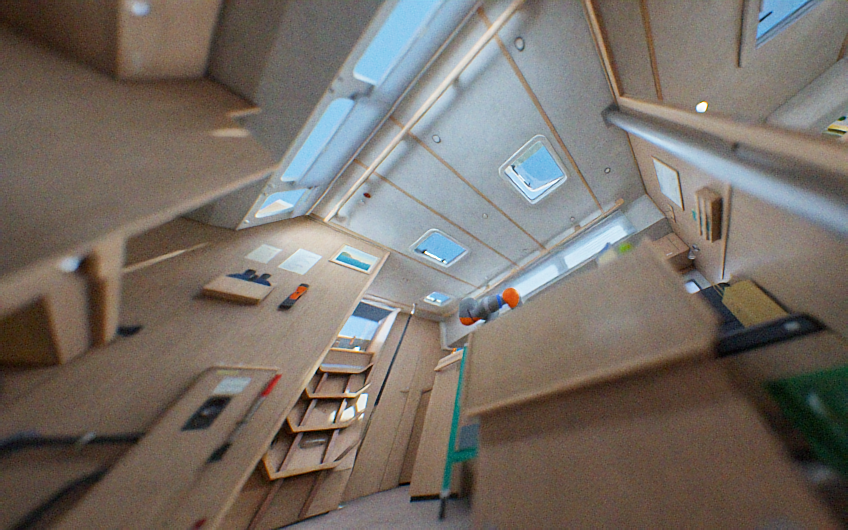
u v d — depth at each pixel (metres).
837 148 0.461
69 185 0.494
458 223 2.056
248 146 0.822
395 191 1.708
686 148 0.845
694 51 1.282
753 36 1.242
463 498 1.152
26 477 0.689
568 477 0.556
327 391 2.103
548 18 1.120
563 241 2.395
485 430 0.787
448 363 1.791
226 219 1.294
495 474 0.676
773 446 0.393
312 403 1.891
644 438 0.508
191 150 0.689
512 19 1.102
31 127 0.493
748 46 1.275
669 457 0.466
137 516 0.750
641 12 1.119
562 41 1.196
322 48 0.847
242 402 1.030
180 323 1.046
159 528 0.797
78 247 0.465
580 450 0.573
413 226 1.998
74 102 0.557
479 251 2.407
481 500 0.659
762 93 1.533
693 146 0.819
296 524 1.395
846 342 0.792
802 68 1.450
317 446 1.715
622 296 0.685
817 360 0.809
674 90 1.426
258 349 1.196
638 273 0.695
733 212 0.967
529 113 1.441
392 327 2.934
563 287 0.868
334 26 0.810
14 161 0.458
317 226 1.764
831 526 0.324
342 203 1.635
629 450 0.512
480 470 0.714
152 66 0.676
